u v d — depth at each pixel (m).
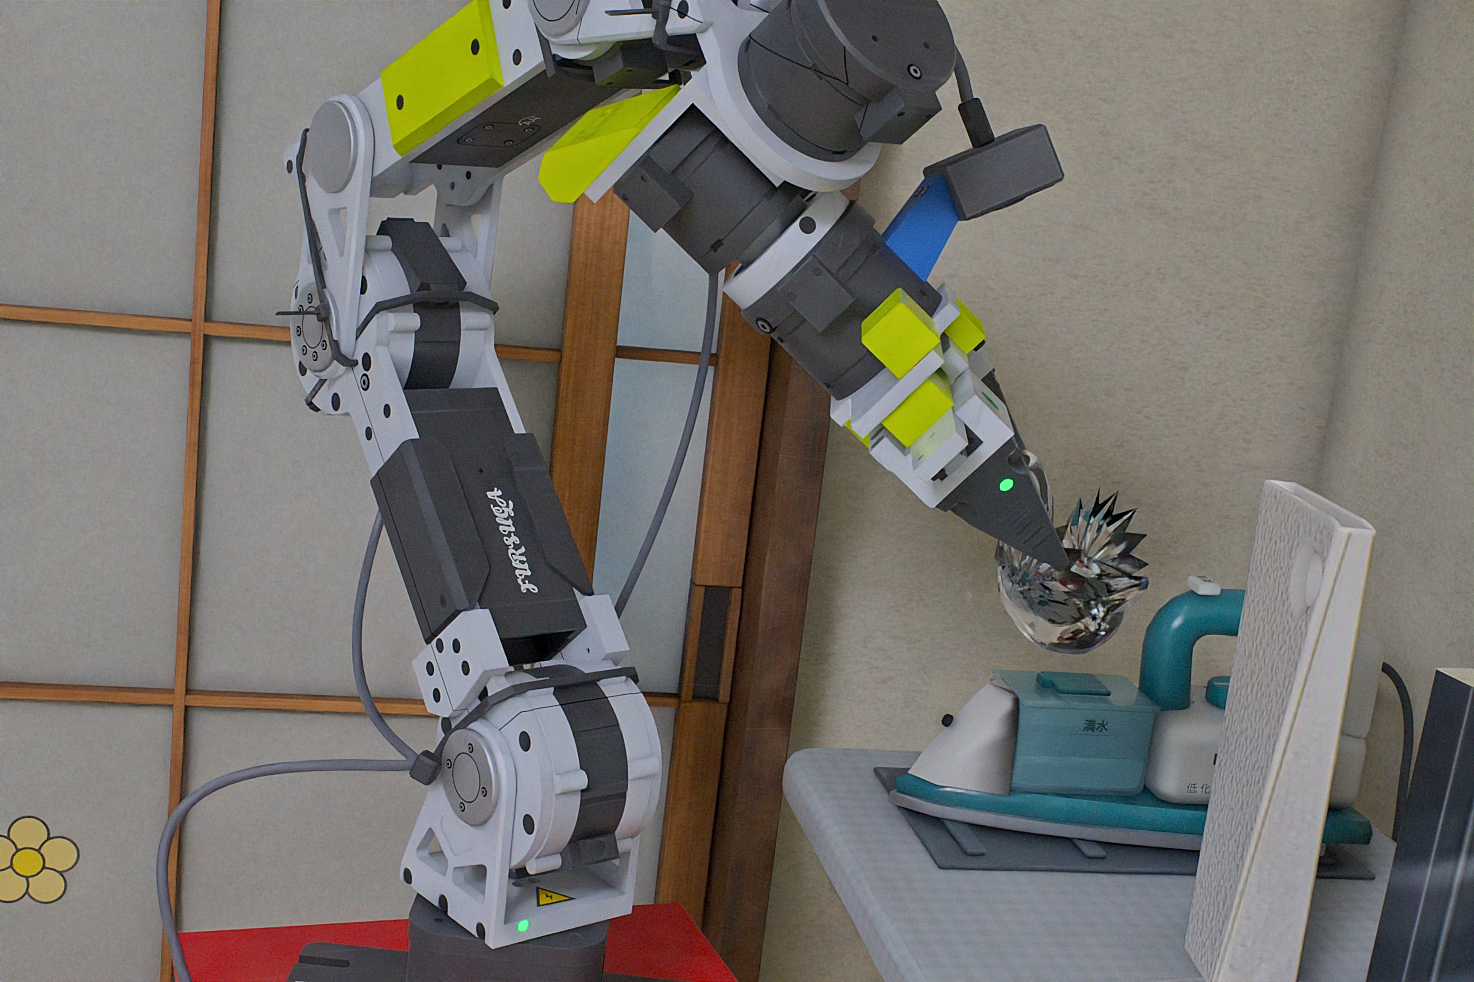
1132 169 1.264
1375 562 1.264
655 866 1.301
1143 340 1.296
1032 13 1.226
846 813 1.092
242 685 1.182
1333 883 1.072
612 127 0.716
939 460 0.645
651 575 1.248
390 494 0.851
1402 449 1.241
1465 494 1.169
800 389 1.165
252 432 1.144
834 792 1.121
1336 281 1.312
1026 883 1.024
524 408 1.171
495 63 0.771
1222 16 1.250
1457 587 1.170
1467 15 1.200
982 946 0.944
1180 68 1.253
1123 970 0.936
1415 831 0.883
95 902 1.199
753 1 0.750
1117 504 1.323
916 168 1.237
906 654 1.321
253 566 1.165
